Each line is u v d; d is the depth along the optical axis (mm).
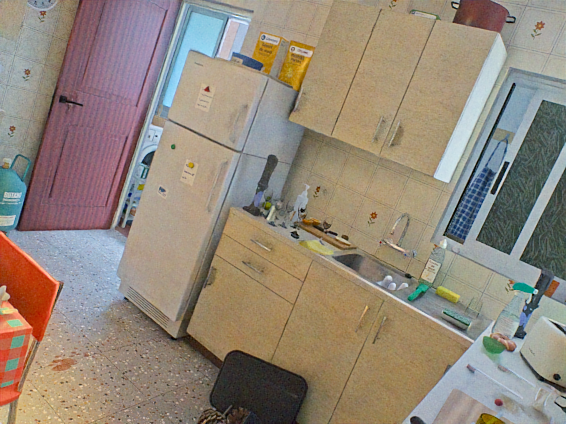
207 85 2546
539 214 2293
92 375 2190
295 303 2298
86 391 2076
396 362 2012
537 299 2118
